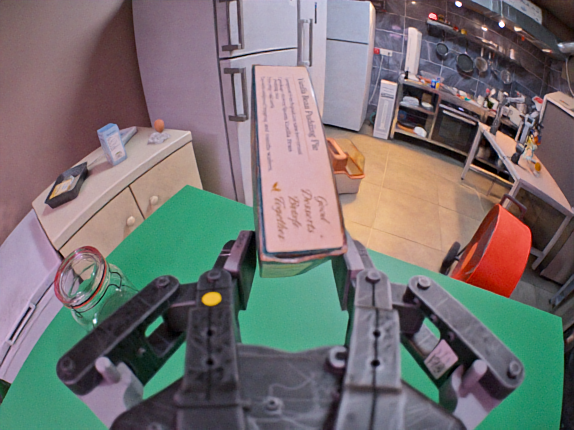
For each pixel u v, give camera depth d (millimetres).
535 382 175
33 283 397
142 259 493
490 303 370
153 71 969
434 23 1749
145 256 500
